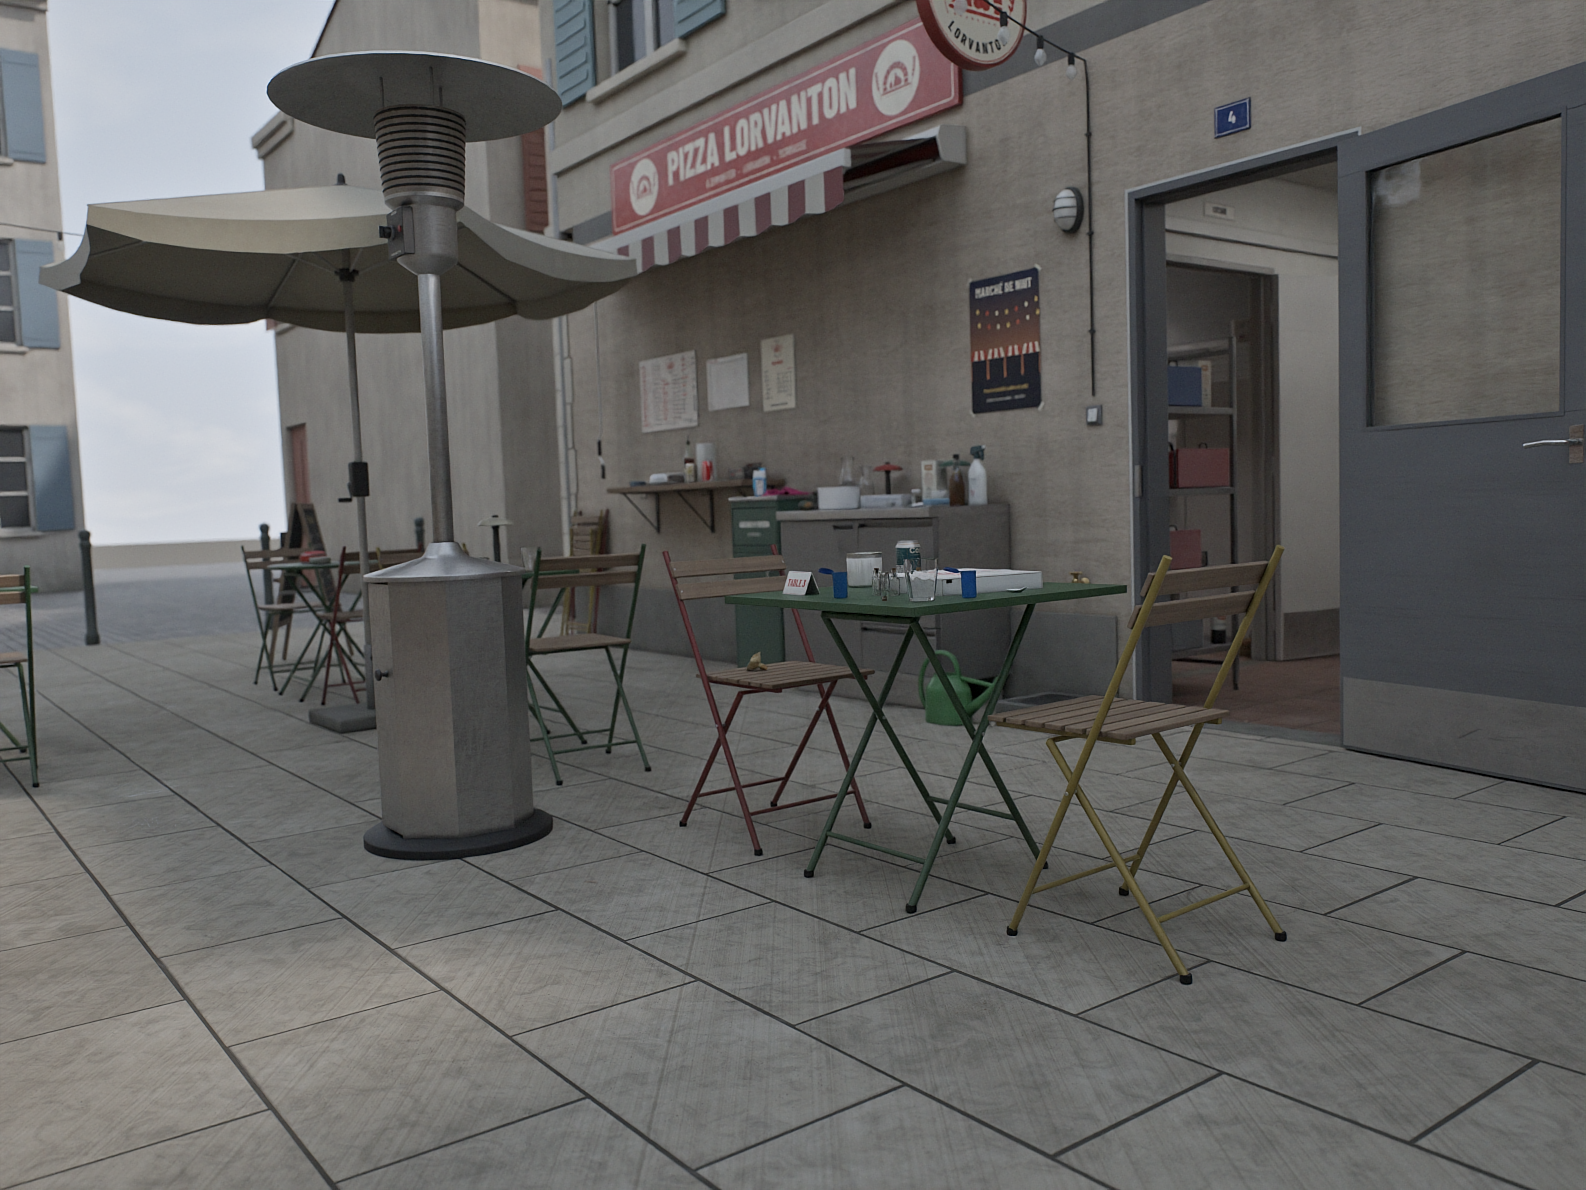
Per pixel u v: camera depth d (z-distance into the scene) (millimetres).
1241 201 6526
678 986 2499
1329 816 3596
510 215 12405
